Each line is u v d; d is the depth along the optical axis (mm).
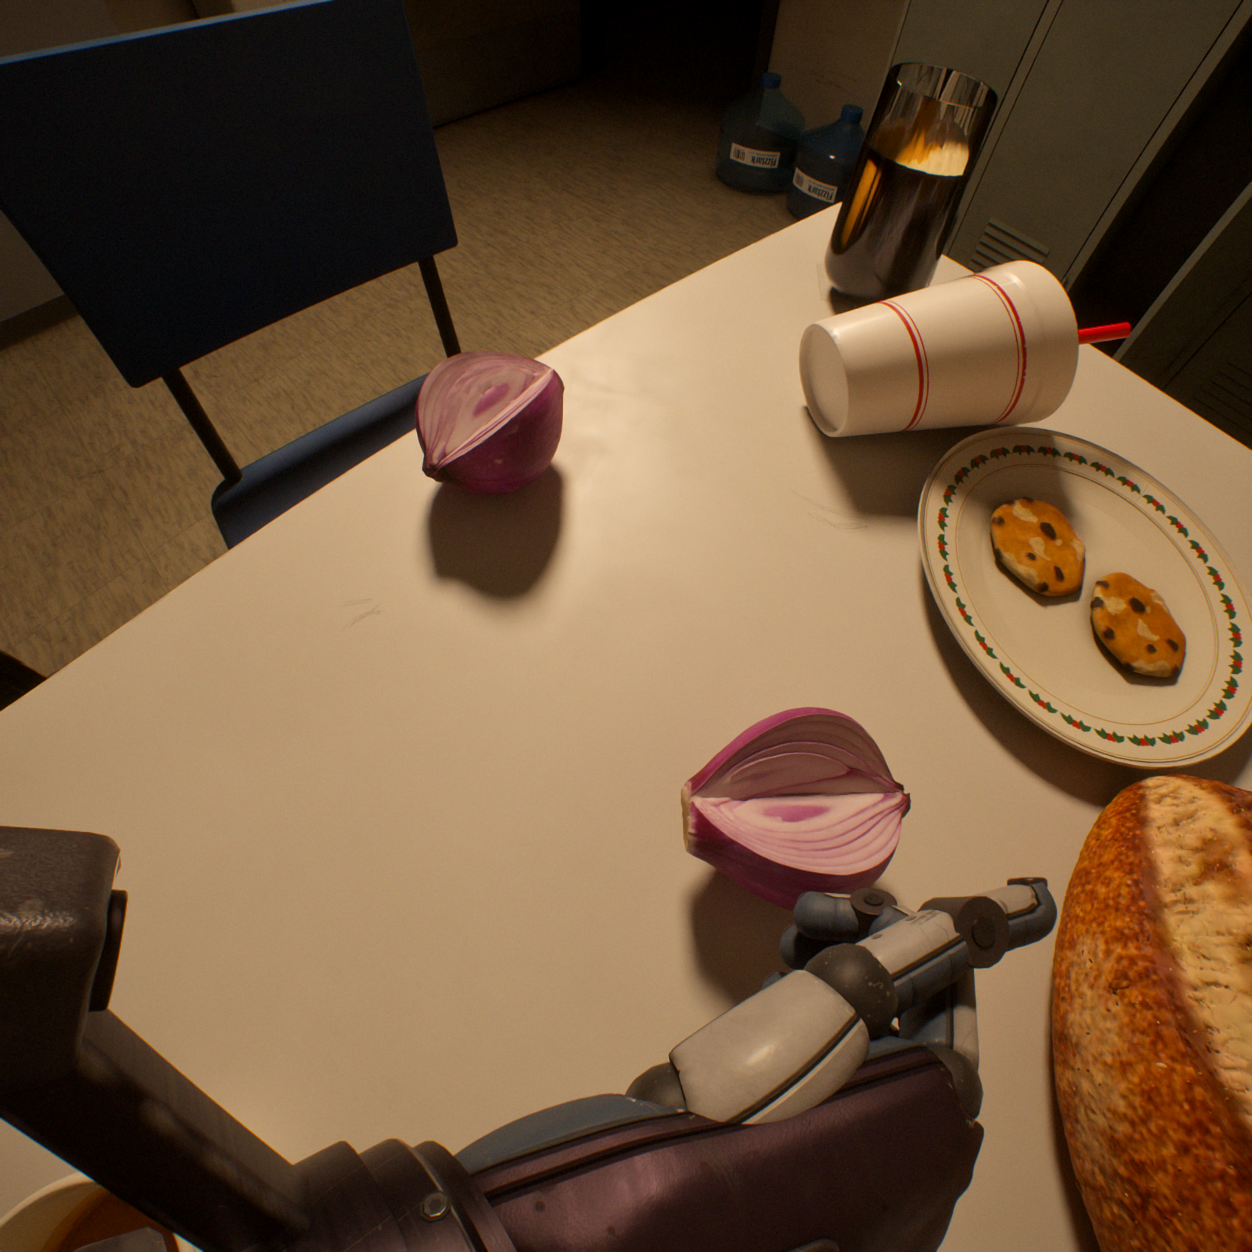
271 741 262
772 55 1816
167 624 285
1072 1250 184
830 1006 101
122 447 1296
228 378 1411
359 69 512
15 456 1273
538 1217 75
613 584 308
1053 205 1206
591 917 236
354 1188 71
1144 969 181
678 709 280
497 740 269
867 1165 84
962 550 318
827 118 1835
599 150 2042
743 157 1826
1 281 1332
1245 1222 140
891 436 368
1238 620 302
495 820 253
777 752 218
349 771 258
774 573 316
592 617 299
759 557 320
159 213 486
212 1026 206
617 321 406
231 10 1379
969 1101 95
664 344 396
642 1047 214
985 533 330
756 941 234
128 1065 55
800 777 221
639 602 304
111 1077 52
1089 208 1160
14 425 1319
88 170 441
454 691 278
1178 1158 154
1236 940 173
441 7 1817
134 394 1379
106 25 1192
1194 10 895
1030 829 258
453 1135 196
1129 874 207
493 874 242
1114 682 290
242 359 1445
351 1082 202
